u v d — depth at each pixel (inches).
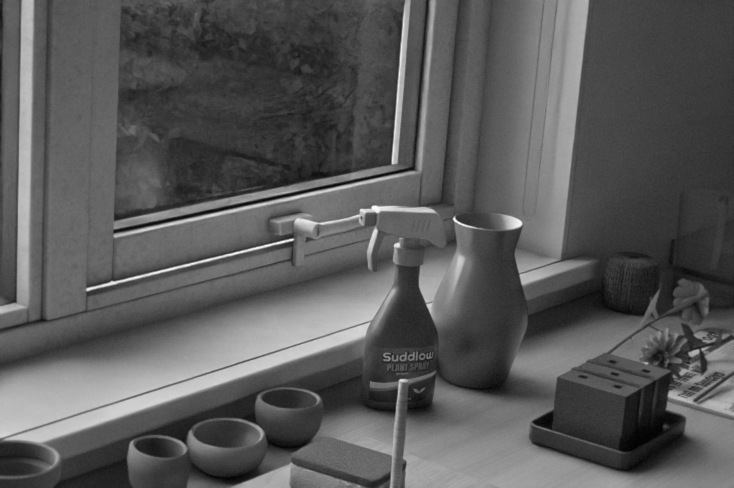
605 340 81.60
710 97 95.84
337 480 58.92
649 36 88.44
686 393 74.32
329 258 80.42
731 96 98.00
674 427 68.45
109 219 69.16
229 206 75.85
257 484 60.17
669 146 93.16
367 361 69.75
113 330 69.72
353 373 73.95
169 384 64.42
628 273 85.43
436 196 87.87
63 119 64.84
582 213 87.05
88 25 64.76
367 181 83.27
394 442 55.11
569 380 66.85
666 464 66.55
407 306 69.13
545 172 86.11
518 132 86.77
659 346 74.99
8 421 59.55
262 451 62.02
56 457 53.52
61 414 60.56
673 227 95.87
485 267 71.91
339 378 73.20
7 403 61.22
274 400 66.75
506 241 71.77
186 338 69.85
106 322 69.29
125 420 60.91
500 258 72.05
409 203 86.06
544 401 72.58
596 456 65.84
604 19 84.31
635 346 81.03
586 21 83.05
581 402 66.71
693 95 94.08
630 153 89.73
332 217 81.16
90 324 68.57
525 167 86.86
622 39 86.22
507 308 72.09
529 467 65.21
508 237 71.72
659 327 84.33
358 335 71.91
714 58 95.11
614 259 86.15
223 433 64.10
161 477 58.22
